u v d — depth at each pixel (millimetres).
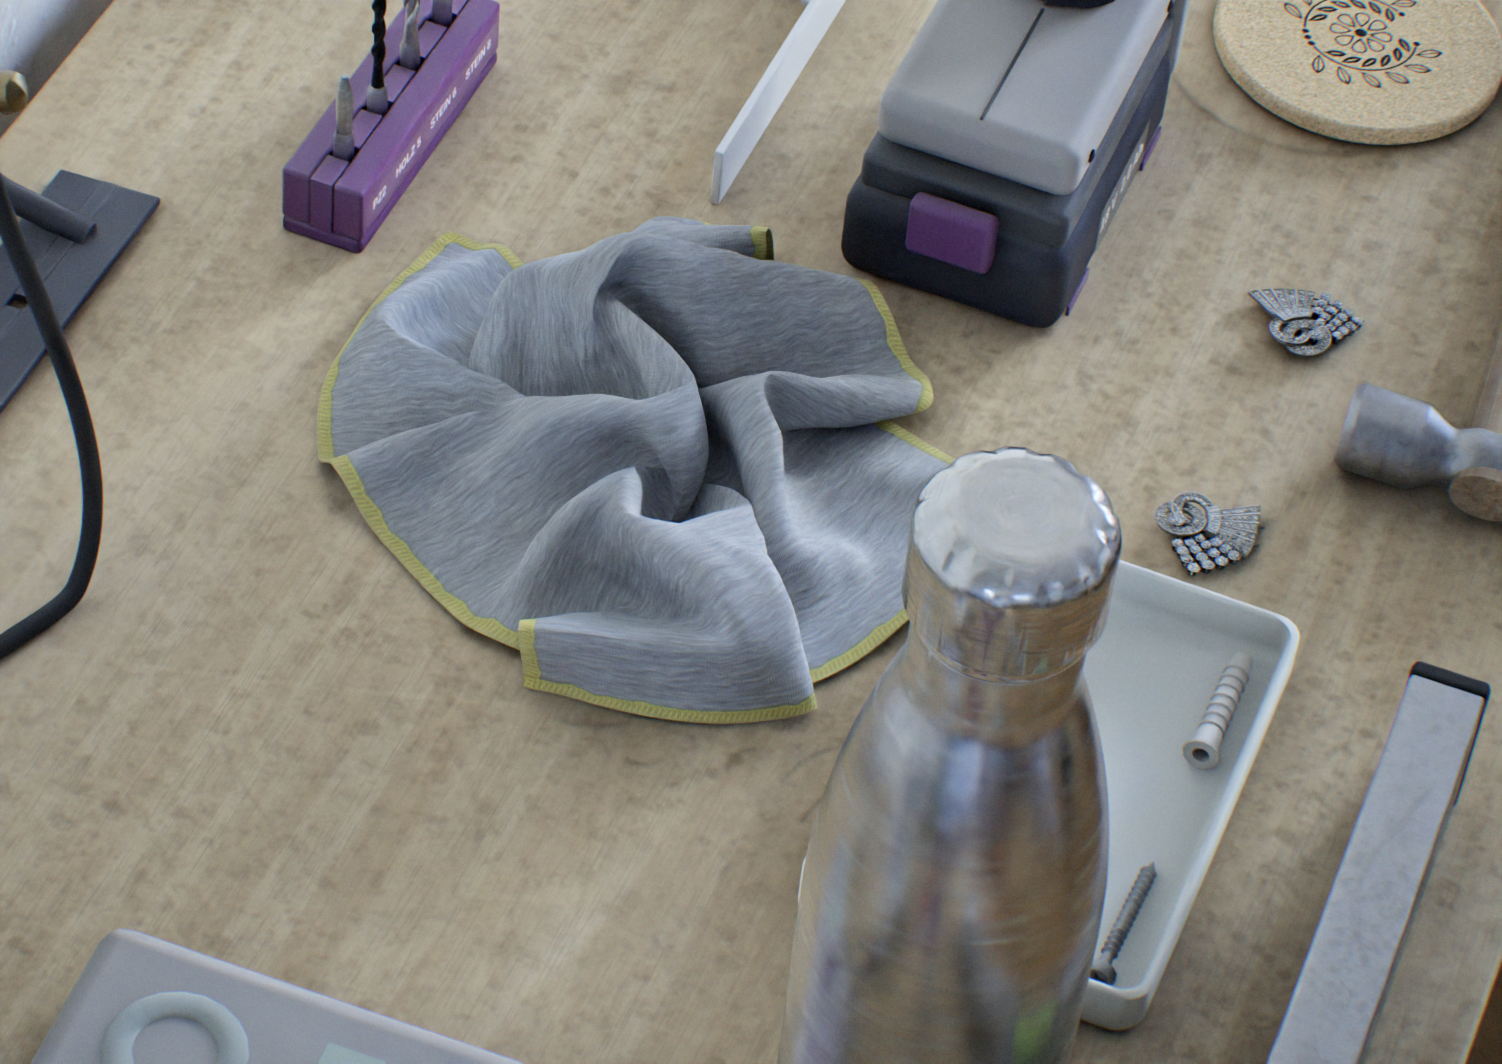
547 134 1355
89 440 1172
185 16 1387
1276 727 1192
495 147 1349
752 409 1228
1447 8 1415
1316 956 1070
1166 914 1137
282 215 1321
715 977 1119
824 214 1335
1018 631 880
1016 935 938
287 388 1267
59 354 1146
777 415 1245
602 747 1174
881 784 927
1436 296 1324
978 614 879
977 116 1274
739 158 1341
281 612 1203
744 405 1230
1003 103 1278
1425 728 1128
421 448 1232
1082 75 1290
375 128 1315
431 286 1283
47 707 1172
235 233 1314
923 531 886
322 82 1367
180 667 1186
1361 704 1200
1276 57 1391
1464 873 1157
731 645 1165
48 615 1189
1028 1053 972
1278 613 1223
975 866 924
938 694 907
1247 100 1387
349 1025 1069
